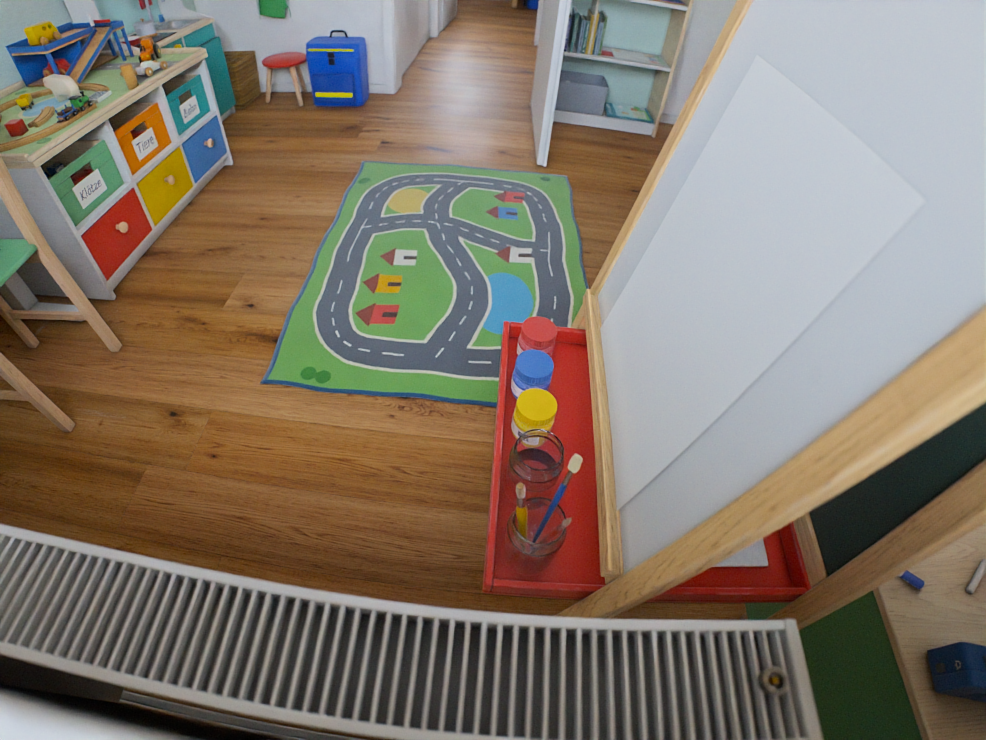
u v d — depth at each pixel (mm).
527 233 1816
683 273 510
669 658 306
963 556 610
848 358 272
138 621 318
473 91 2866
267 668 288
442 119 2524
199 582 318
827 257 302
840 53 309
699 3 2247
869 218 269
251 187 1973
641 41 2419
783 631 321
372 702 303
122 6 1860
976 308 196
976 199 202
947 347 204
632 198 2078
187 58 1624
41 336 1350
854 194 284
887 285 250
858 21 294
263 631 307
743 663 304
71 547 320
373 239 1737
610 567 489
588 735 296
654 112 2554
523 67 3304
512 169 2166
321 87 2496
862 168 279
